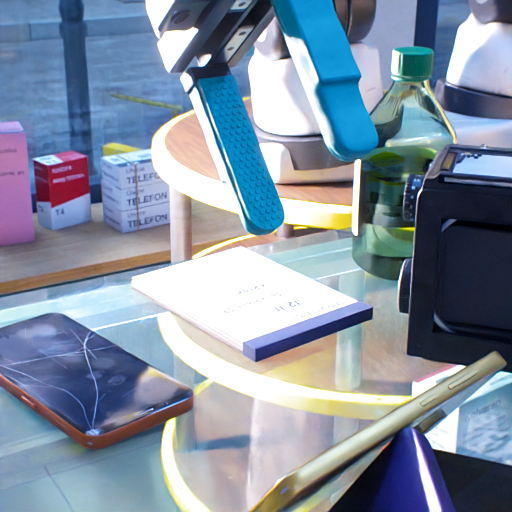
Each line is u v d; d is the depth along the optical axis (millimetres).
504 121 1186
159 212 2221
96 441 528
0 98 5382
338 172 1114
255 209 564
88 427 534
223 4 527
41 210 2212
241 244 1563
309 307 677
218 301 686
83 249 2094
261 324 652
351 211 1042
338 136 478
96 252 2079
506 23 1207
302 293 699
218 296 693
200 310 672
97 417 543
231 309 674
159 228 2213
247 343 626
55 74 5966
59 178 2170
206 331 660
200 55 593
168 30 542
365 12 1067
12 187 2076
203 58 591
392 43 2635
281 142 1099
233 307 677
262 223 562
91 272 2025
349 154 481
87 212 2244
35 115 5050
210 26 546
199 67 587
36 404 562
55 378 584
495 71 1196
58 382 579
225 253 768
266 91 1097
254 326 650
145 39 7082
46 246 2110
